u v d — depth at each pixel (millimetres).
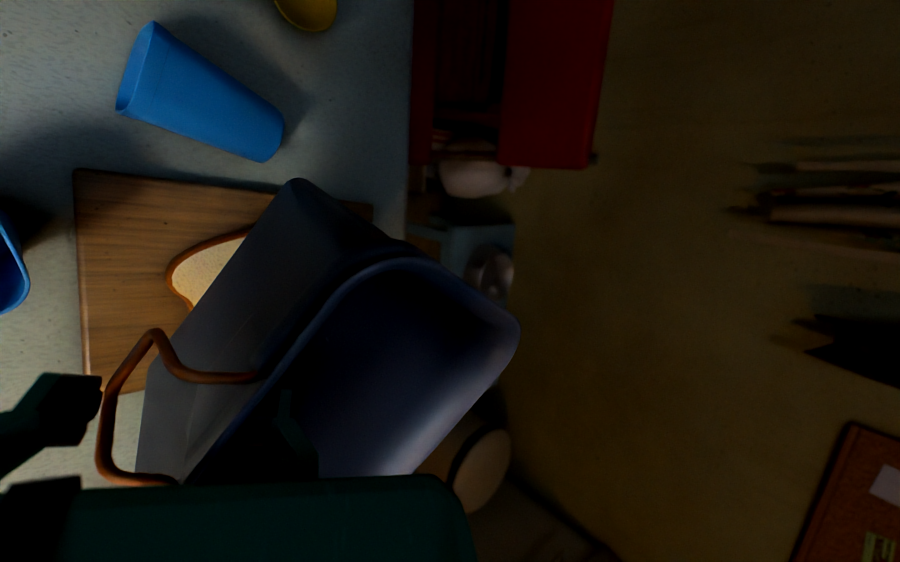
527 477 1438
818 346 791
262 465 254
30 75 247
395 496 127
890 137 683
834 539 808
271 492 113
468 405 225
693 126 899
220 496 107
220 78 275
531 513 1352
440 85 1051
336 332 282
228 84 280
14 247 195
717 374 933
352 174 424
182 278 310
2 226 191
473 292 163
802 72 754
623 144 1020
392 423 232
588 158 635
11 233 216
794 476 850
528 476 1434
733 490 942
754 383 880
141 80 239
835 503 799
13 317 268
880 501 749
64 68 257
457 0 966
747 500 923
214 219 327
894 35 664
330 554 106
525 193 1270
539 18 635
